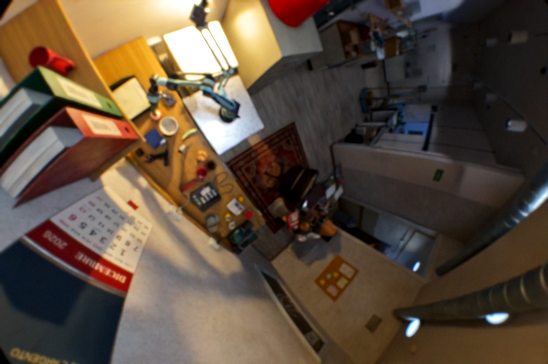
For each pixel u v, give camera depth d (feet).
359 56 5.622
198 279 1.902
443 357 1.120
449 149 6.233
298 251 9.976
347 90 9.885
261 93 6.113
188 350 0.805
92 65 0.689
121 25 1.025
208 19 2.090
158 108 2.225
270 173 7.982
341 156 10.250
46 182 0.396
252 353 1.358
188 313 1.202
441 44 7.133
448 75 8.489
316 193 7.204
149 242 1.502
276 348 1.825
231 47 2.876
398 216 8.696
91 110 0.627
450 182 4.593
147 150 2.349
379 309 5.185
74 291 0.386
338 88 9.167
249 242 3.973
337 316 5.838
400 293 5.243
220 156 6.026
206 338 1.087
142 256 1.234
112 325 0.470
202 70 2.366
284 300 4.838
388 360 2.760
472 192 3.783
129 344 0.471
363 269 7.277
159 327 0.784
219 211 3.845
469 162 3.661
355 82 10.251
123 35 1.214
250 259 5.861
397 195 7.924
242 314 2.072
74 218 0.656
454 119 8.064
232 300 2.217
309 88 7.639
